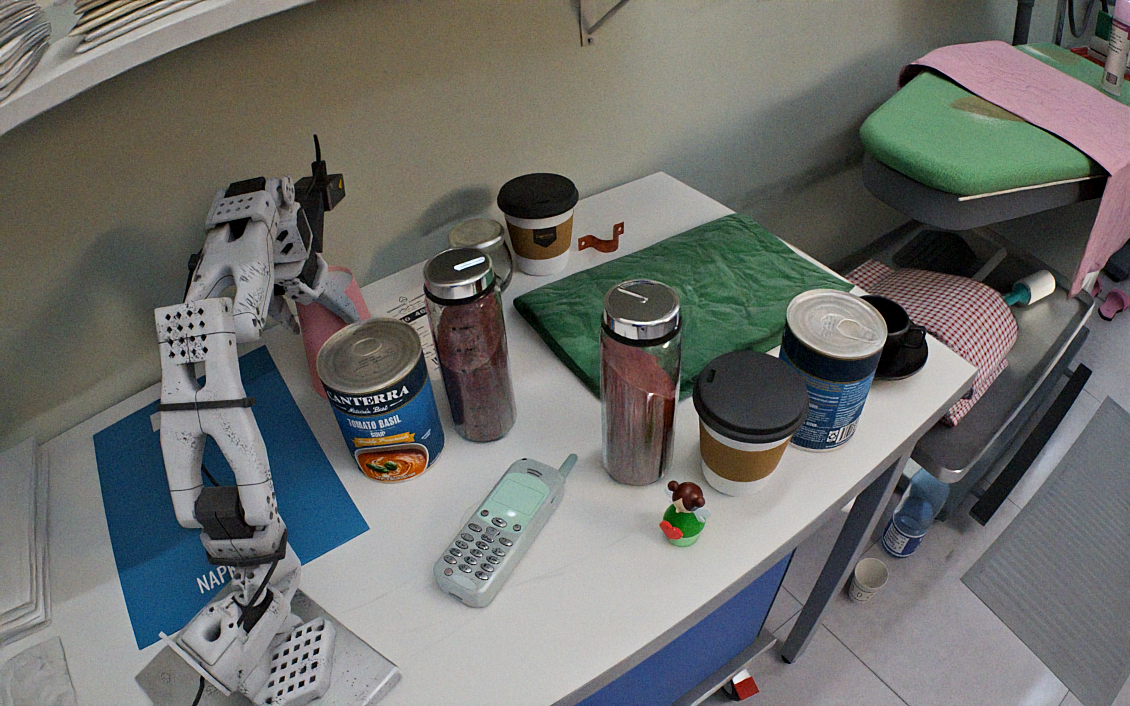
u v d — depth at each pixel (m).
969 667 1.067
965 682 1.044
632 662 0.459
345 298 0.579
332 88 0.658
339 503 0.554
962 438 0.878
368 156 0.732
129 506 0.548
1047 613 1.109
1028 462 1.305
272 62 0.600
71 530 0.525
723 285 0.729
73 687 0.400
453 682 0.436
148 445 0.608
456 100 0.756
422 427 0.554
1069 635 1.055
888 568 1.270
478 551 0.492
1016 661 1.050
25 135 0.465
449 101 0.751
